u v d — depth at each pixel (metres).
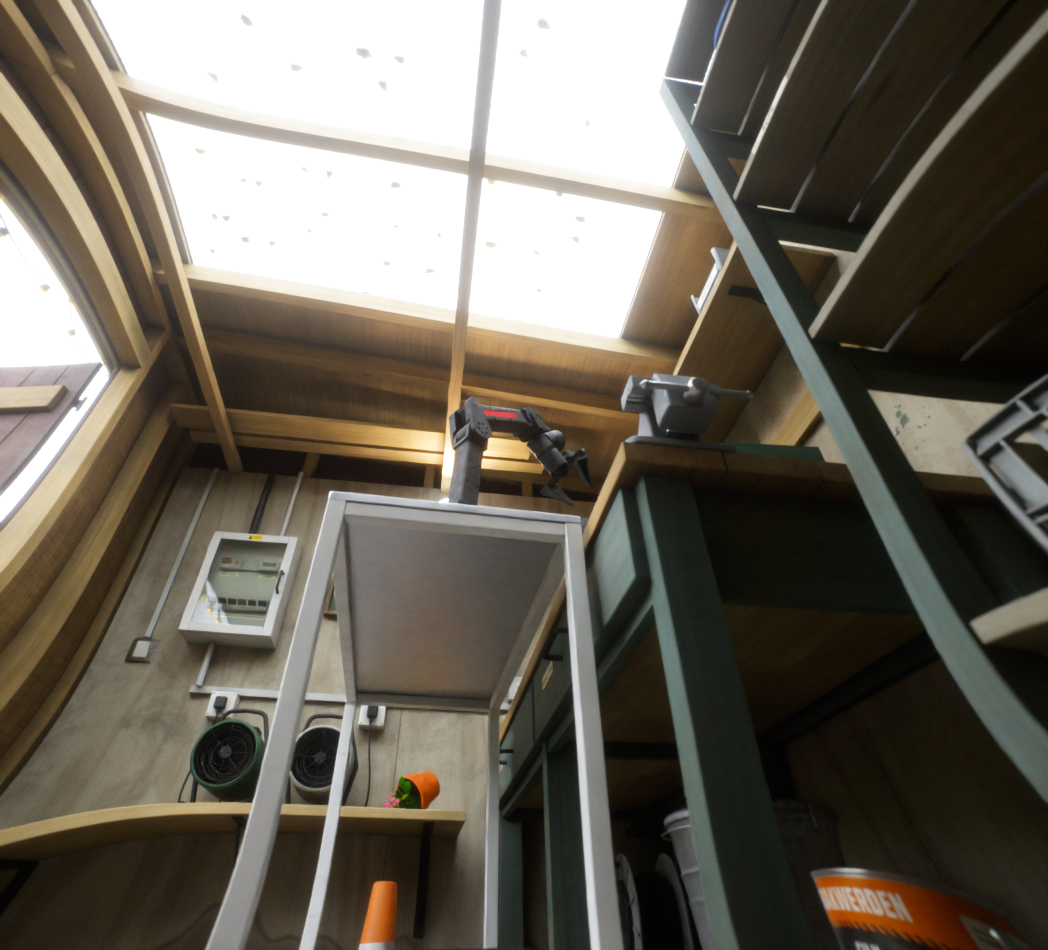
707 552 0.748
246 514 2.501
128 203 2.085
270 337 2.481
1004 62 0.526
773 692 1.078
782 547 0.804
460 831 1.855
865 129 0.873
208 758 1.662
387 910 1.416
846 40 0.798
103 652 2.048
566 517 0.976
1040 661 0.459
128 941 1.634
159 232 1.755
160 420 2.396
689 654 0.652
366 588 1.136
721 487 0.852
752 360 1.556
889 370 0.698
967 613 0.477
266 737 1.793
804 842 0.867
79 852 1.723
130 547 2.334
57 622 1.829
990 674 0.449
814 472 0.845
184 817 1.558
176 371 2.497
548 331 2.293
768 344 1.515
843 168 0.913
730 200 0.962
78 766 1.835
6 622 1.744
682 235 2.002
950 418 0.983
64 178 1.719
